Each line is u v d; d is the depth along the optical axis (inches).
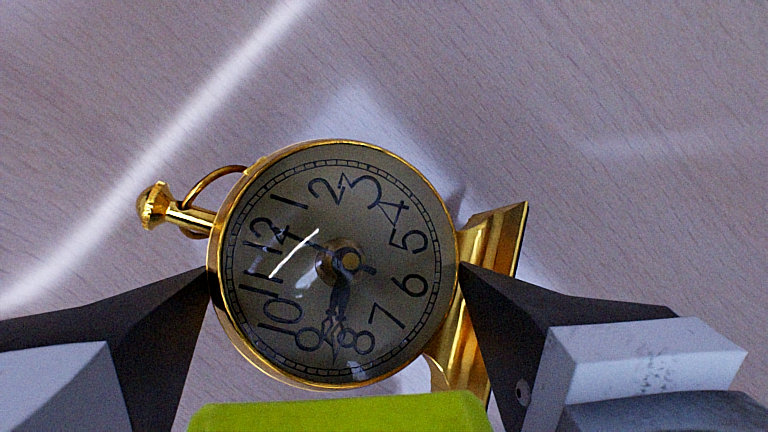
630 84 8.19
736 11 8.16
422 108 7.93
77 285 7.87
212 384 8.38
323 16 7.54
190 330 4.22
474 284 4.89
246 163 7.81
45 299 7.86
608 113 8.24
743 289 9.08
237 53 7.51
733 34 8.22
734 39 8.23
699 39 8.17
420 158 8.06
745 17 8.19
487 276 4.75
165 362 3.55
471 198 8.26
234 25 7.43
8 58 7.26
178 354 3.86
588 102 8.17
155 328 3.37
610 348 2.93
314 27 7.56
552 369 3.09
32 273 7.77
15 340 2.80
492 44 7.86
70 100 7.38
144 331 3.17
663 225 8.69
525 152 8.22
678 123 8.39
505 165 8.22
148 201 4.72
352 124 7.87
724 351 2.96
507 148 8.17
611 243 8.64
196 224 5.05
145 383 3.15
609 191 8.47
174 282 4.19
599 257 8.66
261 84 7.63
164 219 4.97
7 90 7.32
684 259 8.85
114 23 7.26
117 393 2.77
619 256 8.70
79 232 7.72
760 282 9.08
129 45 7.33
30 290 7.82
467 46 7.83
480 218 6.58
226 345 8.28
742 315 9.17
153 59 7.39
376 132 7.92
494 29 7.83
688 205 8.67
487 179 8.23
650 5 7.99
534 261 8.56
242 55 7.53
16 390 2.31
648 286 8.86
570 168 8.34
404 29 7.70
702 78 8.30
